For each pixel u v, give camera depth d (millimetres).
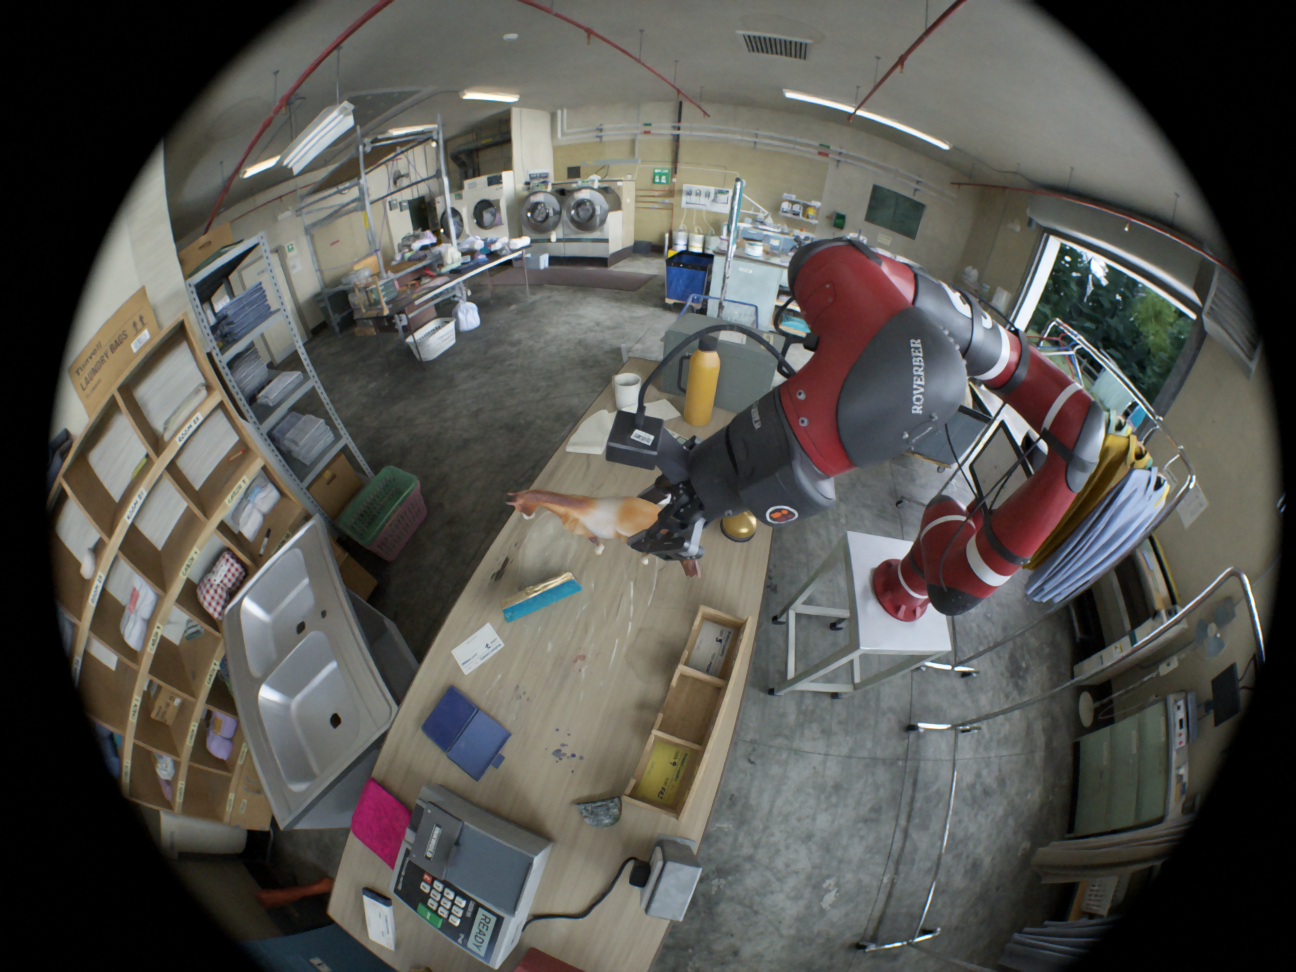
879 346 176
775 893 776
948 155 2418
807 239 2916
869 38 682
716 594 695
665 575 717
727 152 4291
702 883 827
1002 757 998
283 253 2632
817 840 925
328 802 363
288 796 293
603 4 734
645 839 396
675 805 434
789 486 222
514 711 518
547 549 736
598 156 4785
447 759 438
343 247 3840
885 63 944
